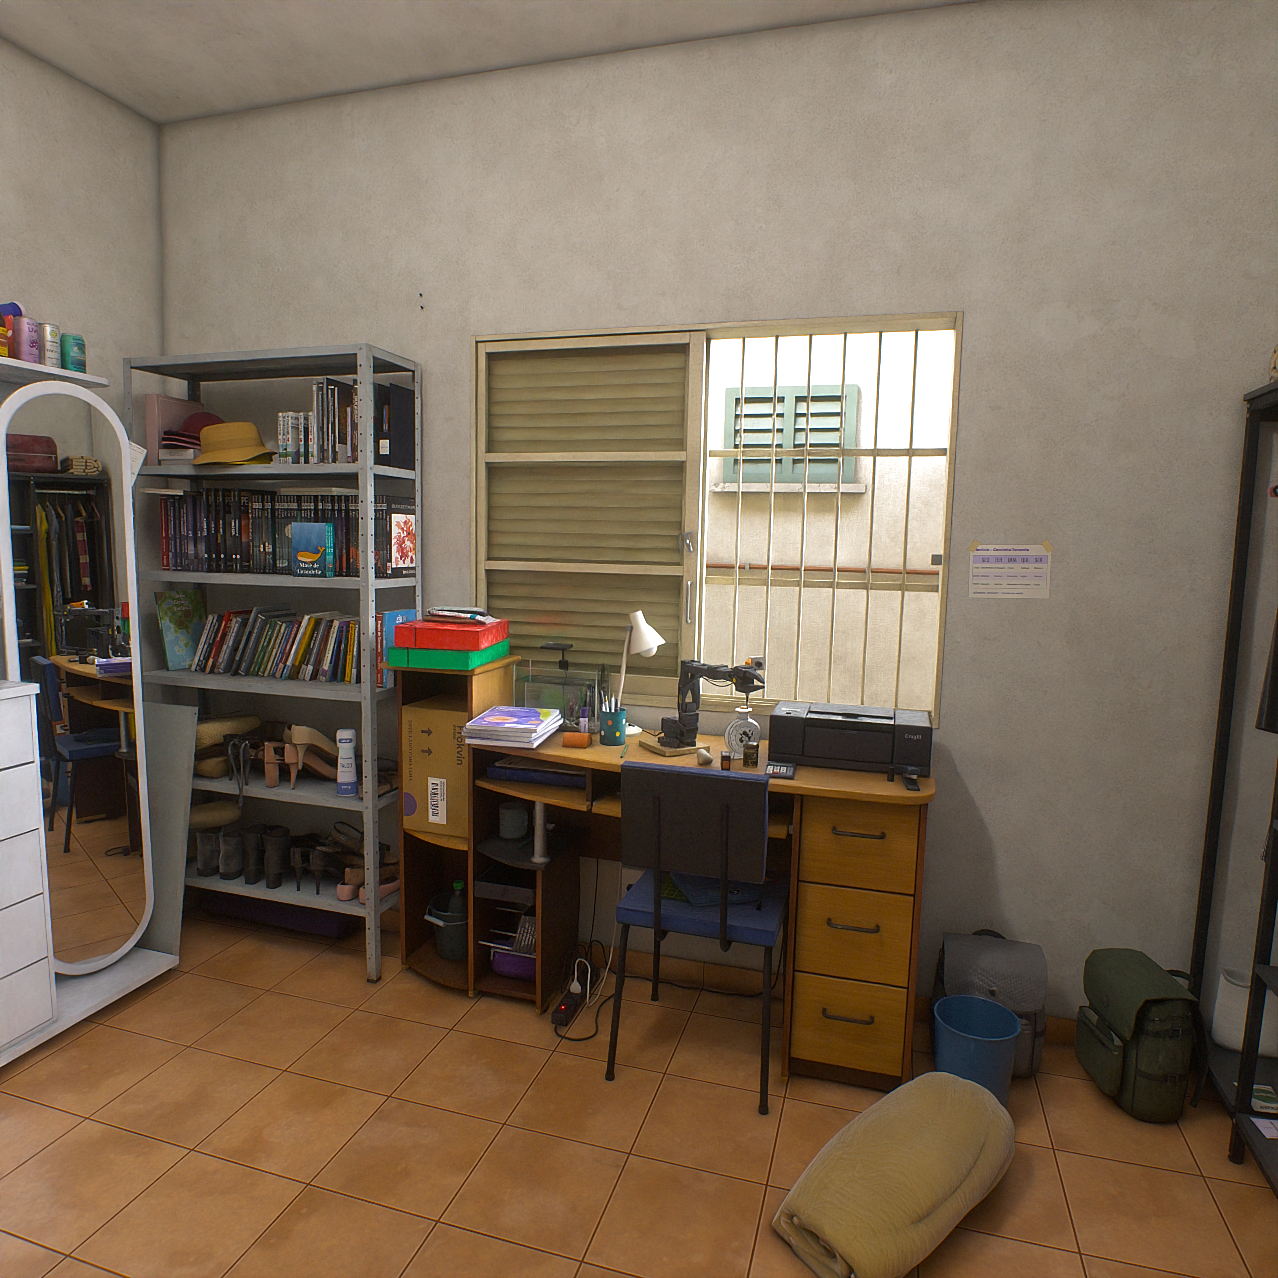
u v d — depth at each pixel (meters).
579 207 2.599
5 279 2.521
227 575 2.704
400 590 2.915
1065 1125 2.085
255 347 2.985
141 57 2.567
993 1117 1.849
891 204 2.344
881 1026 2.154
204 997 2.584
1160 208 2.160
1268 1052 2.148
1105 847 2.355
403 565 2.736
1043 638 2.347
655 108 2.502
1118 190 2.183
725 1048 2.393
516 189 2.651
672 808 2.085
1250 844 2.249
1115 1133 2.056
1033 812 2.401
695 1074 2.272
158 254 3.048
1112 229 2.196
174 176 3.012
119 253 2.893
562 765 2.563
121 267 2.905
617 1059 2.332
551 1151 1.969
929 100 2.289
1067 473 2.288
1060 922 2.409
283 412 2.978
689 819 2.076
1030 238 2.254
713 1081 2.243
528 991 2.581
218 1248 1.664
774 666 4.410
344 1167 1.898
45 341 2.389
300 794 2.711
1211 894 2.249
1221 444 2.176
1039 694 2.365
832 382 4.183
